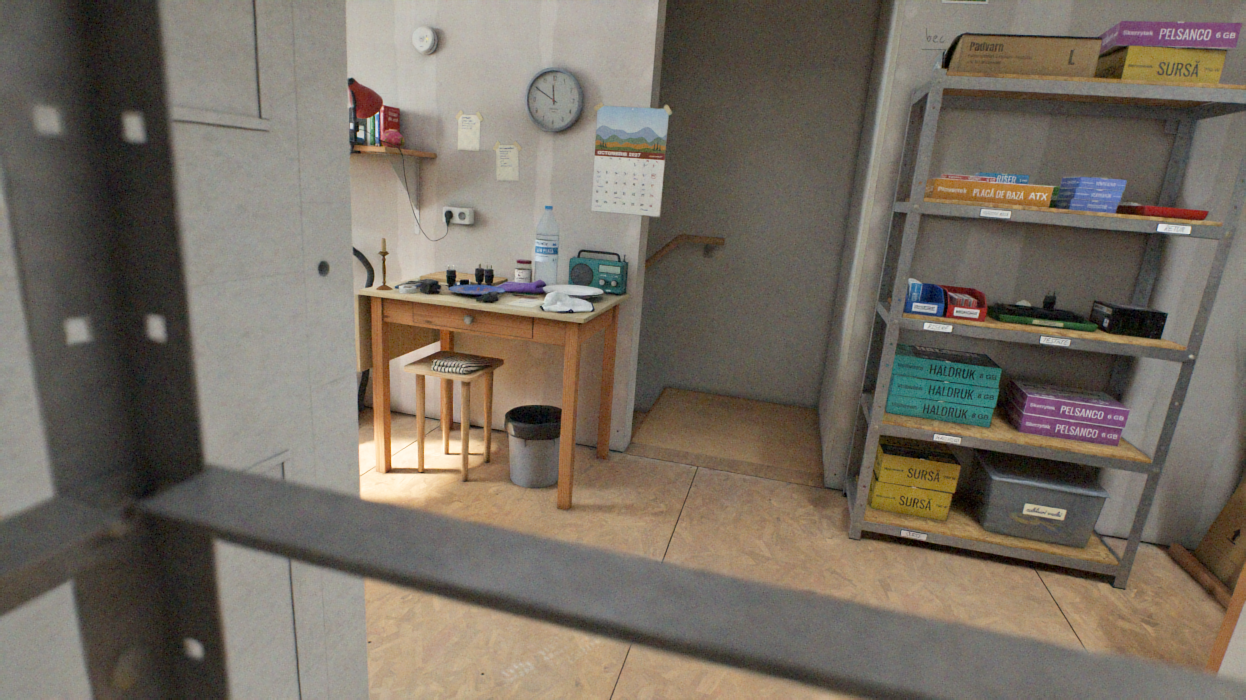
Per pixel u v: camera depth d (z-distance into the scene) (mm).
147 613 278
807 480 2787
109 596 260
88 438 244
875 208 2423
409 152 2622
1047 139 2229
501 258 2857
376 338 2412
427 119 2796
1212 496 2351
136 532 266
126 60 223
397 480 2500
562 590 200
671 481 2679
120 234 241
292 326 775
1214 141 2107
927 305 2107
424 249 2944
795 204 3529
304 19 724
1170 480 2376
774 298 3674
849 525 2424
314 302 804
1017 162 2269
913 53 2274
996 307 2232
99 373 245
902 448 2372
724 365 3839
